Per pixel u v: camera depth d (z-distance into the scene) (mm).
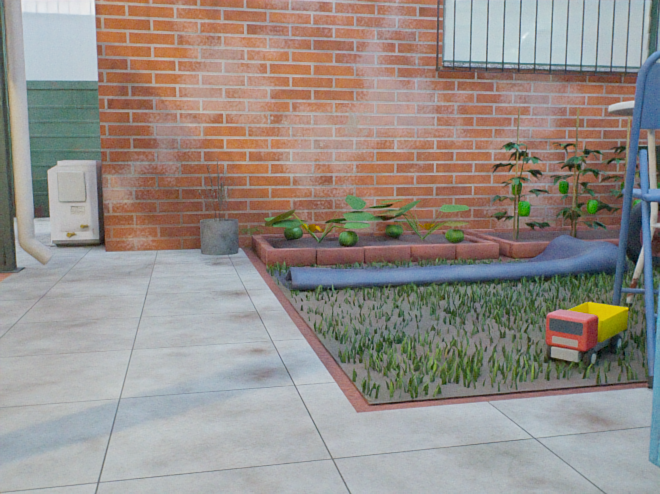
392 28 4091
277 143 4025
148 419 1359
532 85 4341
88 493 1056
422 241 3852
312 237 4060
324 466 1148
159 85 3834
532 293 2595
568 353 1677
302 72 4004
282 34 3950
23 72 3108
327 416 1374
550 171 4447
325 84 4044
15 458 1181
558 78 4375
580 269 2922
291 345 1904
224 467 1145
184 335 2016
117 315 2280
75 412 1398
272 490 1065
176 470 1134
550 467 1143
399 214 3970
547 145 4419
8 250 3171
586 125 4463
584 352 1693
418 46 4141
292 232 3787
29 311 2343
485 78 4264
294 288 2657
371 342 1810
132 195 3878
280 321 2191
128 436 1275
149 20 3778
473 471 1129
